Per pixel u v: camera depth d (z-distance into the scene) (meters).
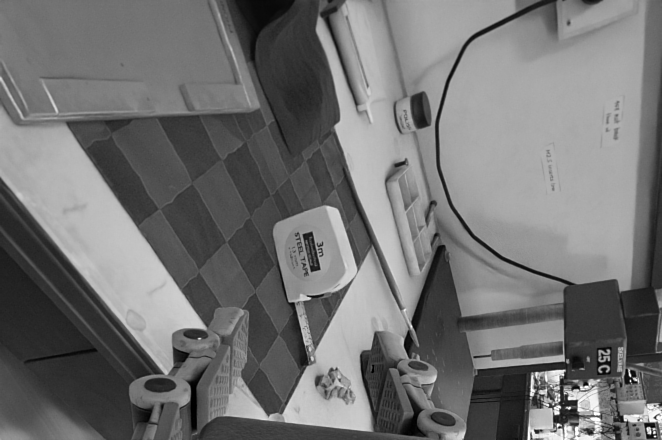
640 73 0.565
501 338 0.904
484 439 3.250
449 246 0.790
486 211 0.732
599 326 0.648
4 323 0.318
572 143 0.636
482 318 0.798
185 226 0.264
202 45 0.272
